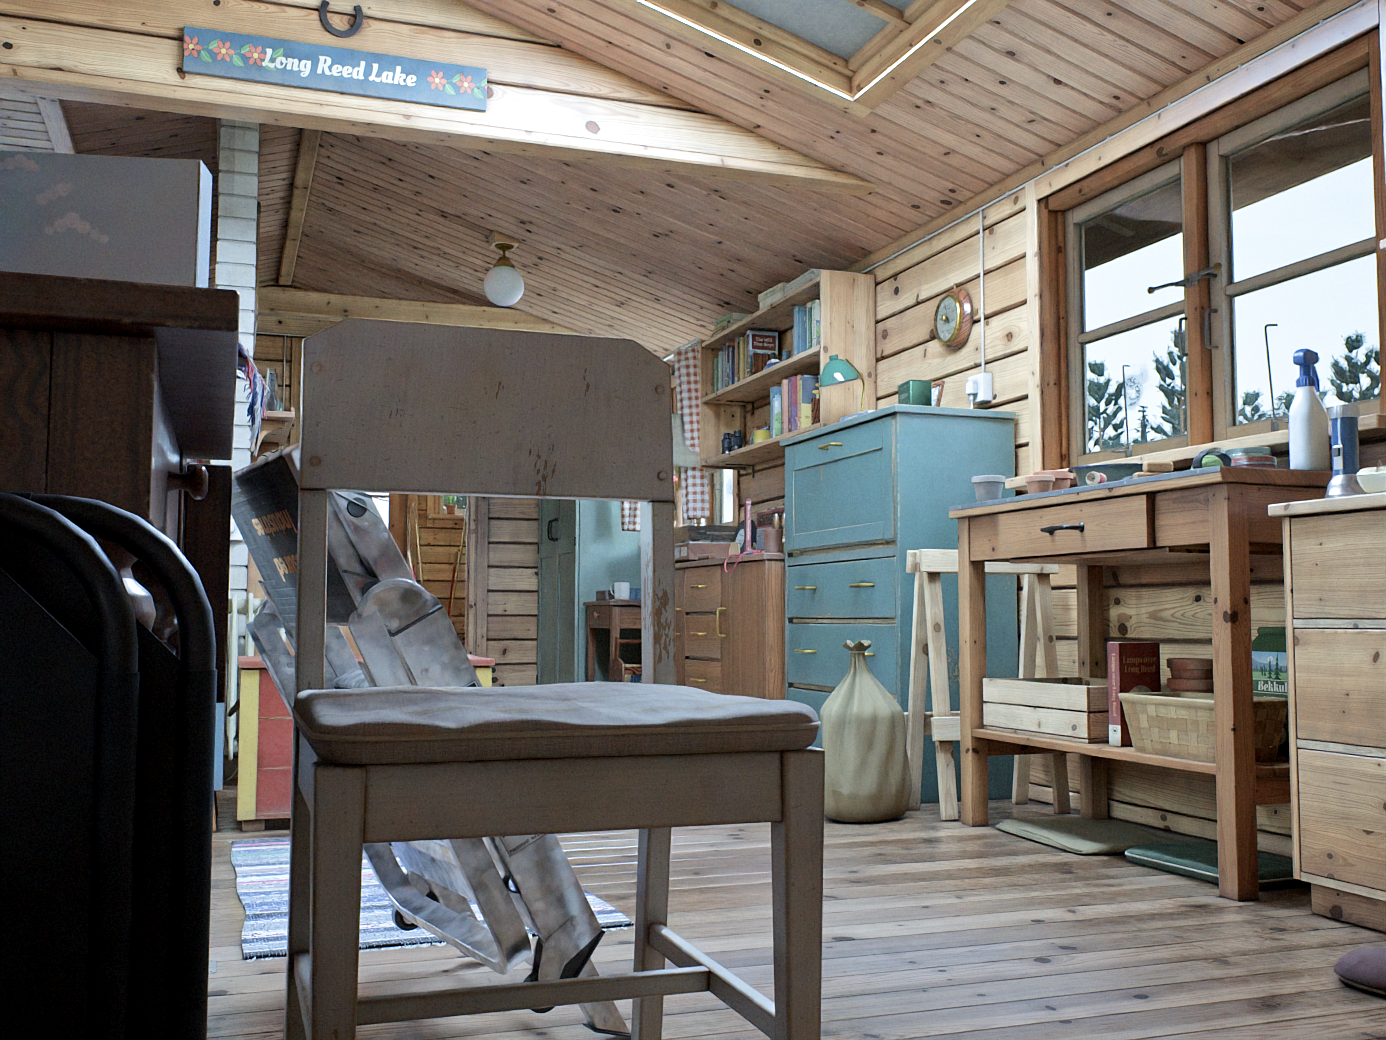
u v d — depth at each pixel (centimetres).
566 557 703.3
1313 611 228.0
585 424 147.1
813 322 482.3
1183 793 316.0
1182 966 195.0
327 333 139.2
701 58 374.6
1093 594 342.1
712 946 206.2
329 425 137.6
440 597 1044.1
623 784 105.8
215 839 304.4
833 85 368.8
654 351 670.1
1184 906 235.9
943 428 377.0
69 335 90.5
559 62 389.4
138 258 104.7
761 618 454.9
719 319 569.6
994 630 378.1
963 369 417.3
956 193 411.7
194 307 89.9
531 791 103.3
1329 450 276.9
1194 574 314.4
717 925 220.4
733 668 478.6
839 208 445.7
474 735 99.3
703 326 609.2
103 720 79.6
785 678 441.6
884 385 466.1
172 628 154.1
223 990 181.2
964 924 221.5
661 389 150.8
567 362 147.7
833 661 407.2
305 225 627.0
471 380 143.6
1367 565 217.5
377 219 590.4
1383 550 214.6
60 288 87.2
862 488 391.6
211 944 206.6
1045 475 320.2
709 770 108.3
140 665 83.8
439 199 543.1
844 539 401.3
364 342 140.4
